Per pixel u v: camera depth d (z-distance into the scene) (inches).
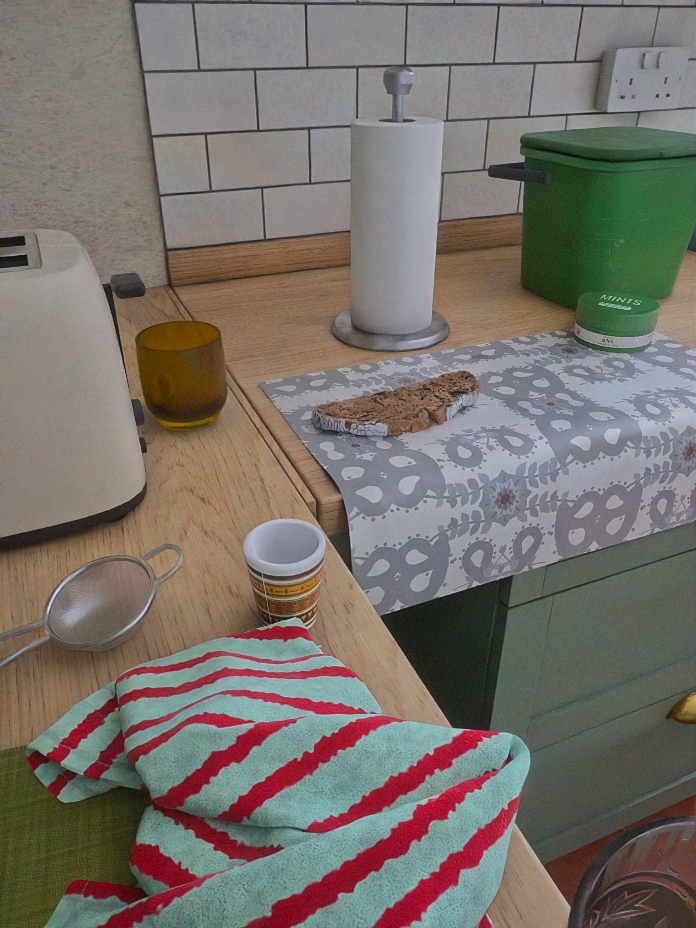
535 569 29.54
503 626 30.82
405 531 23.41
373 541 23.07
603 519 26.84
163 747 12.42
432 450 24.59
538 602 30.74
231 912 10.21
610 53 44.19
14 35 33.31
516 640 31.47
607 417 26.61
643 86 45.44
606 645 35.19
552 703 35.86
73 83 35.11
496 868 11.39
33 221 37.35
